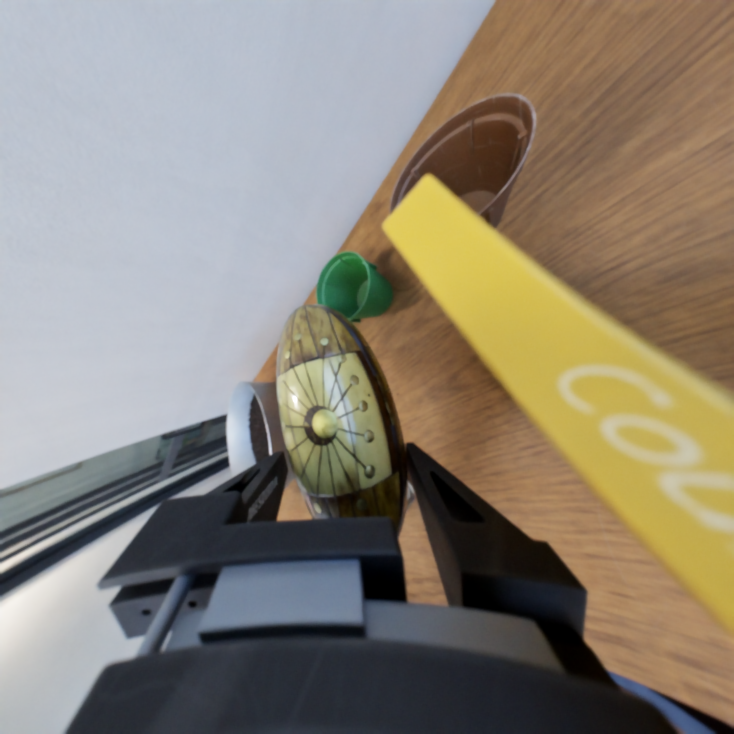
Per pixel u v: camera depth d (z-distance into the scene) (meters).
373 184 0.296
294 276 0.368
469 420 0.198
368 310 0.224
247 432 0.490
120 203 0.193
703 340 0.128
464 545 0.068
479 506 0.077
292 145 0.216
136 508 1.738
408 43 0.204
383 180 0.281
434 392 0.222
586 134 0.158
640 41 0.150
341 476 0.083
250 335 0.449
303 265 0.357
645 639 0.145
